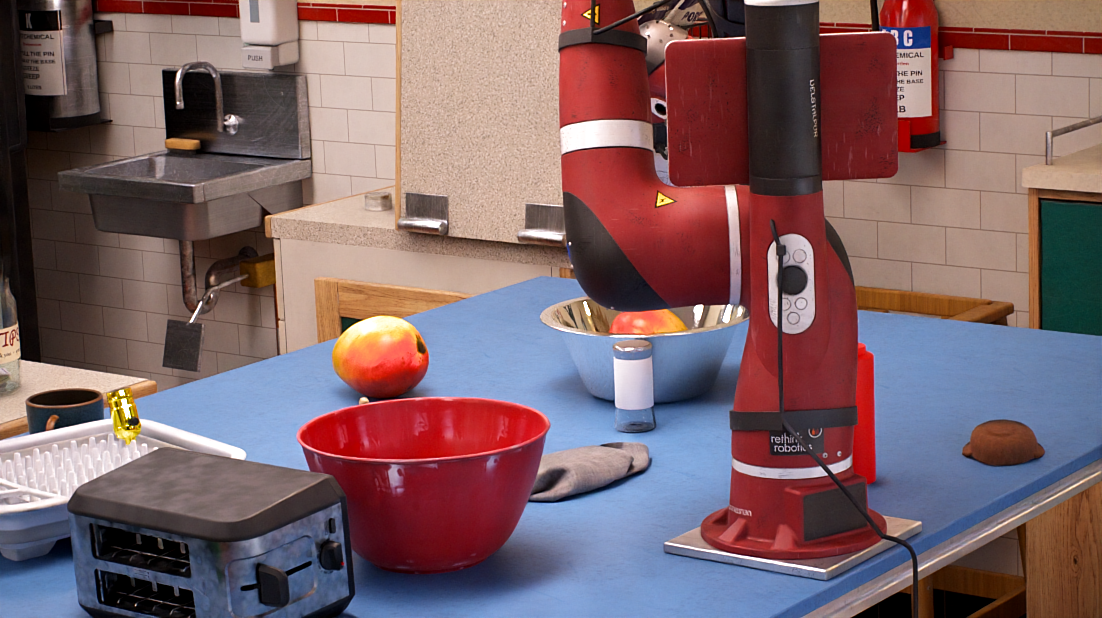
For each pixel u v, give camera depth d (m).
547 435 3.641
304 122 6.284
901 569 3.115
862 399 3.324
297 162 6.279
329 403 3.861
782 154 3.001
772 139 3.000
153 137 6.611
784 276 3.015
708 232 3.076
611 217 3.086
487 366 4.044
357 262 5.284
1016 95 5.217
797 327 3.026
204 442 3.396
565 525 3.232
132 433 3.425
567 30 3.142
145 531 2.859
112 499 2.899
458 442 3.230
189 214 6.097
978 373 3.882
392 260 5.230
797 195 3.010
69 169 6.806
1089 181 4.562
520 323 4.324
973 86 5.268
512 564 3.091
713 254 3.076
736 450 3.085
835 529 3.062
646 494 3.347
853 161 3.058
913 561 3.046
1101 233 4.594
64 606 3.006
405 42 5.107
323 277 5.298
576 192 3.112
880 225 5.449
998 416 3.645
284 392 3.936
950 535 3.181
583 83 3.118
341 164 6.268
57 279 6.906
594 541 3.165
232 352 6.587
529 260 5.032
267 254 6.417
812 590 2.957
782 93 2.987
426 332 4.287
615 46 3.121
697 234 3.076
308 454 3.049
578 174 3.111
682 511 3.269
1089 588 4.708
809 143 3.006
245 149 6.388
